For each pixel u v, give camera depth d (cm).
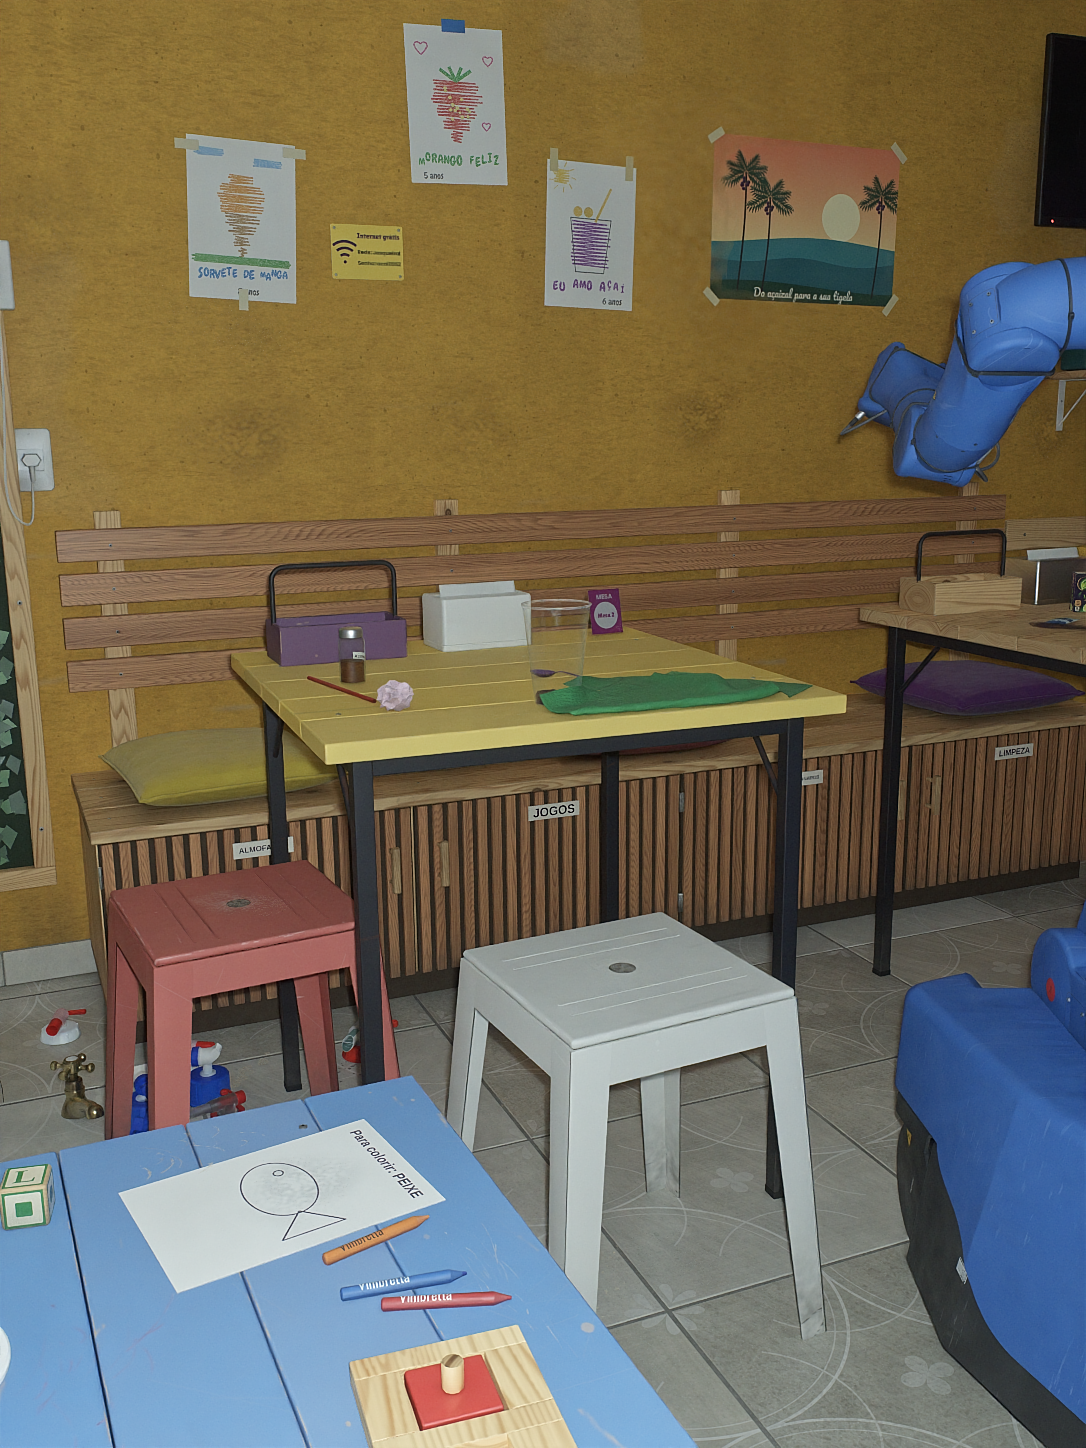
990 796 309.0
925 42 313.2
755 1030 156.9
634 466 306.2
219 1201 103.8
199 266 262.0
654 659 206.5
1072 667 219.2
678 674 185.3
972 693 304.6
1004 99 324.5
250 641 280.5
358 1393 80.8
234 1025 254.6
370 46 266.1
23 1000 268.0
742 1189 198.6
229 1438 79.5
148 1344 87.8
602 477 303.7
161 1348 87.4
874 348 324.4
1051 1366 139.9
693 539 315.8
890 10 308.2
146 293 259.4
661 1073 192.7
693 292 303.3
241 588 273.6
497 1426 78.0
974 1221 152.7
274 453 274.7
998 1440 149.1
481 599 215.9
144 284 258.9
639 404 303.6
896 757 264.4
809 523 322.4
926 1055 169.9
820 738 293.4
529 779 262.3
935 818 304.0
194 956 172.5
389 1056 186.7
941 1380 158.5
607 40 284.2
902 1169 186.7
